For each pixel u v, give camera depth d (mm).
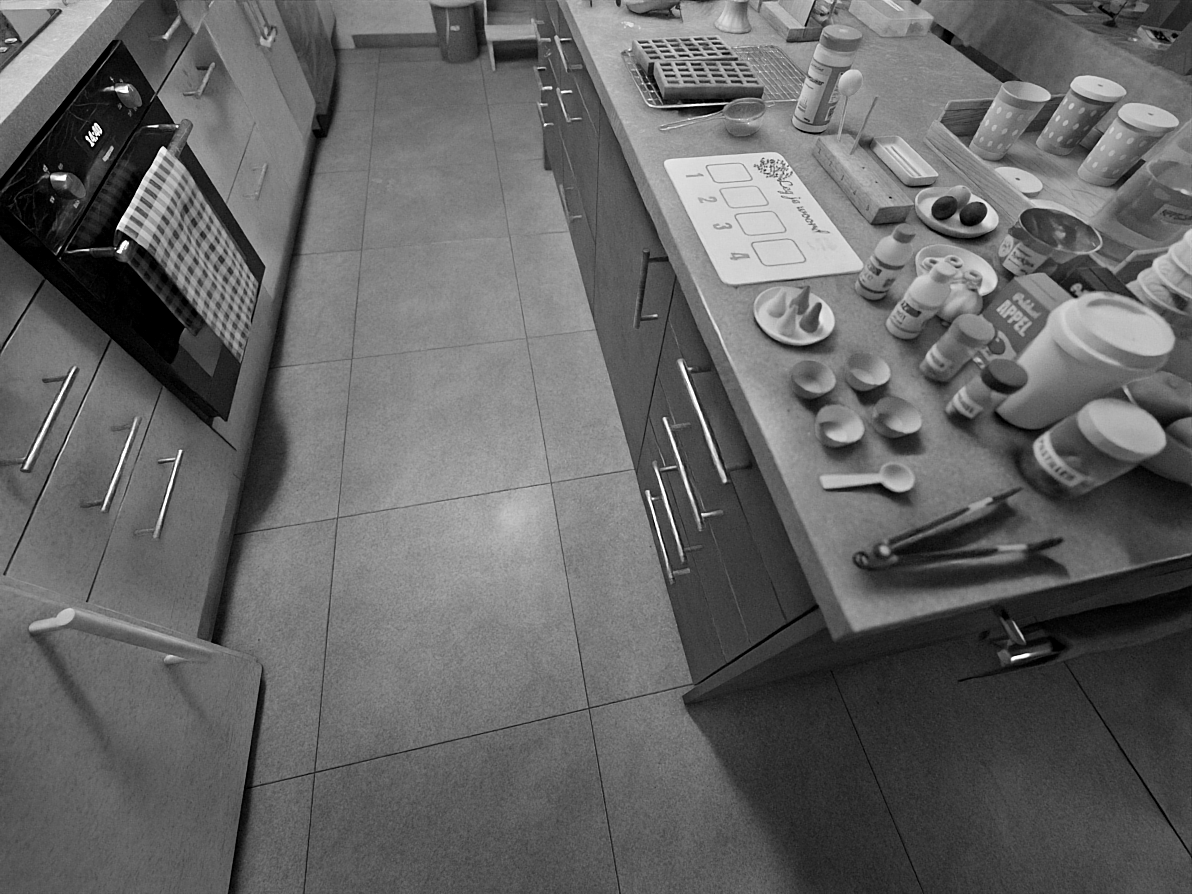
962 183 792
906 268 666
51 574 780
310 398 1615
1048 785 1118
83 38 955
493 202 2258
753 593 669
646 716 1158
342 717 1131
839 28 772
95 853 692
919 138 869
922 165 799
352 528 1379
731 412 652
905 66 1040
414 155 2447
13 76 849
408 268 1985
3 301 770
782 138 847
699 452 800
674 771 1102
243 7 1756
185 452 1123
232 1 1679
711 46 955
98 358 928
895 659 1252
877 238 701
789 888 1002
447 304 1882
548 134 2092
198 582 1102
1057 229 621
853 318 607
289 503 1411
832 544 444
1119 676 1253
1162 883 1032
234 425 1326
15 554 732
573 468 1514
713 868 1014
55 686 672
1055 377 463
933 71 1032
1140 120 719
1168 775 1139
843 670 1232
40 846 624
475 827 1034
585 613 1280
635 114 871
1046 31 1783
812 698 1195
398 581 1304
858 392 543
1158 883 1032
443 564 1334
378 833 1021
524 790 1071
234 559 1317
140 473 986
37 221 801
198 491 1147
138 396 1011
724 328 588
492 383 1682
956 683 1227
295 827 1021
